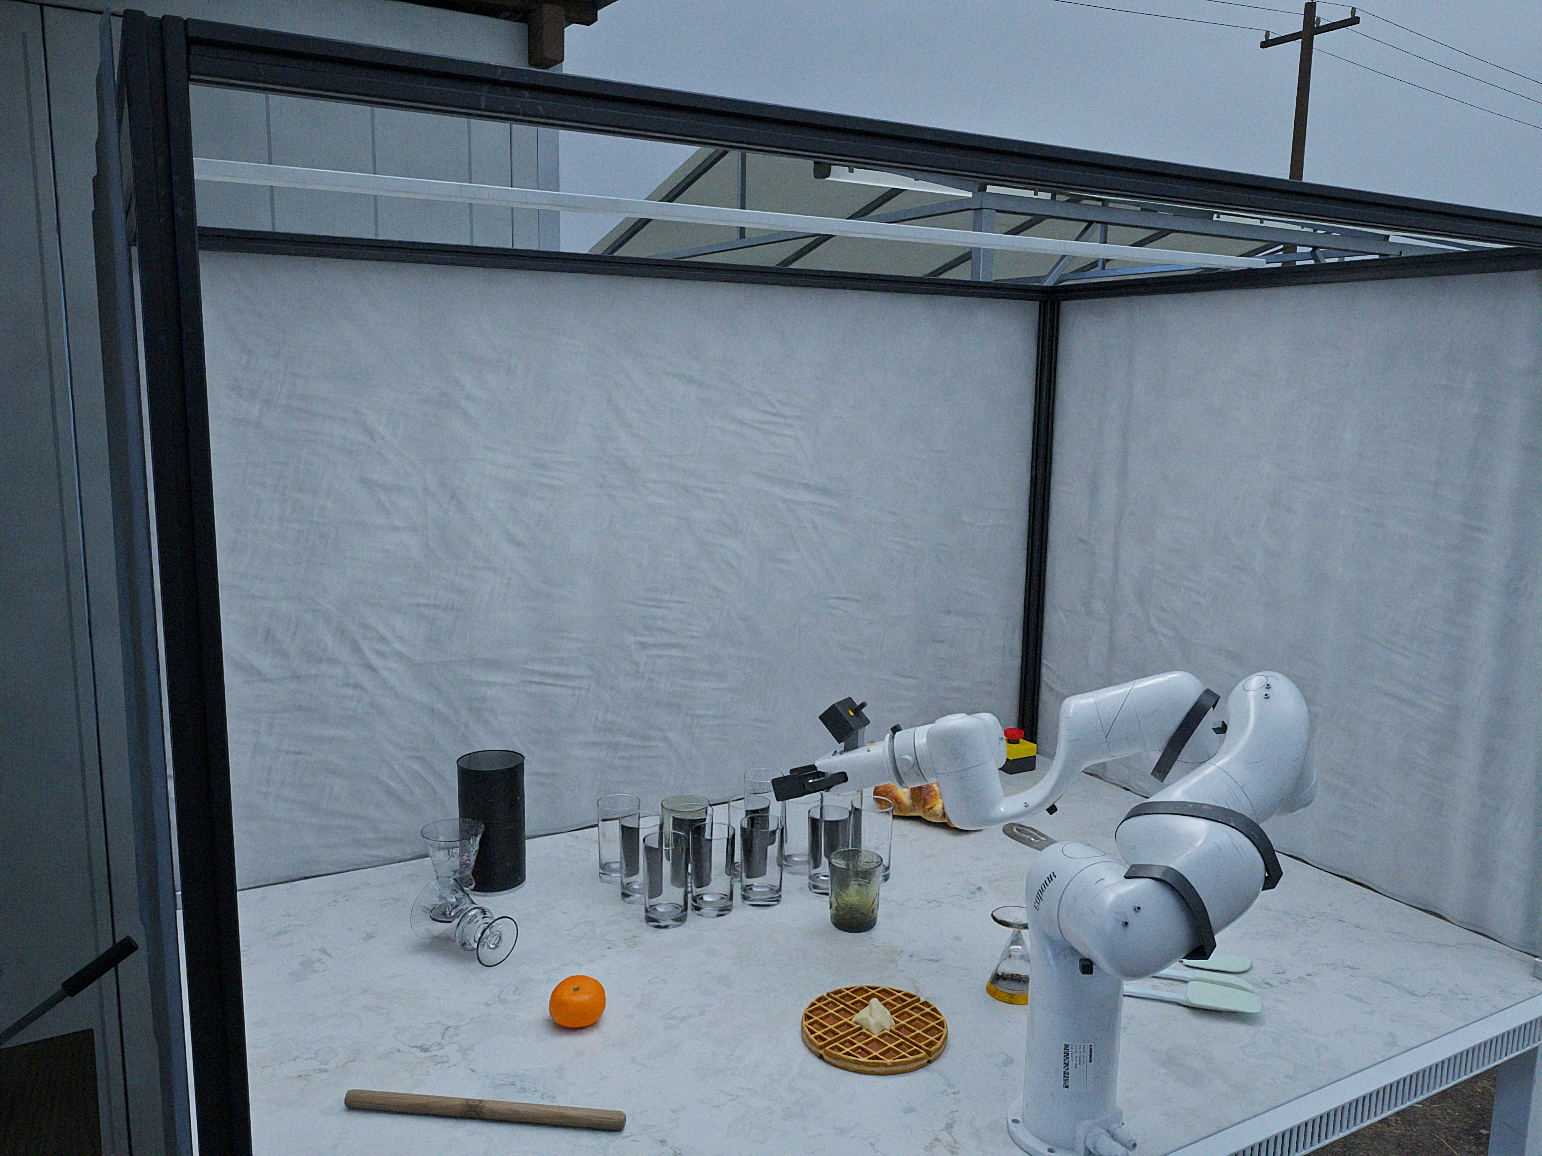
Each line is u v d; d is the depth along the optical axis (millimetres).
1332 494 1916
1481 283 1684
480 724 1966
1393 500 1822
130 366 684
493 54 2363
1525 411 1641
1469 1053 1454
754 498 2167
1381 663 1859
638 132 803
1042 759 2516
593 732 2083
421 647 1911
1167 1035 1458
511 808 1806
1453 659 1757
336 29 2211
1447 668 1765
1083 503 2399
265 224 2206
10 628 2091
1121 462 2304
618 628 2073
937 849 2023
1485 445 1697
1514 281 1648
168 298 681
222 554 1740
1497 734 1705
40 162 2015
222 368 1705
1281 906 1825
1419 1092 1410
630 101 795
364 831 1900
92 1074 1372
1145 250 1842
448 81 739
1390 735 1853
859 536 2288
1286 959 1656
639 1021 1469
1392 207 1202
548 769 2045
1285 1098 1333
